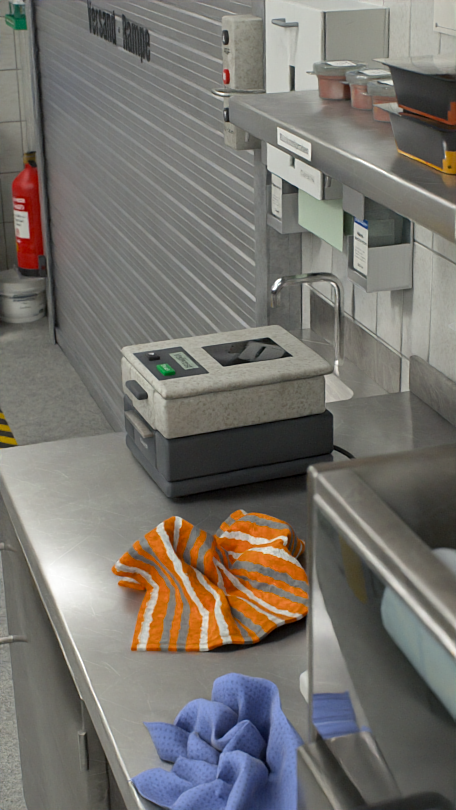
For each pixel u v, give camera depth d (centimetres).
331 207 235.0
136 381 193.2
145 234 371.3
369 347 243.6
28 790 220.0
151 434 189.4
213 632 154.8
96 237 433.1
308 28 219.9
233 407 186.4
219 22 286.9
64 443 208.1
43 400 470.9
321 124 174.5
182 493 188.2
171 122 330.7
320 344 262.3
